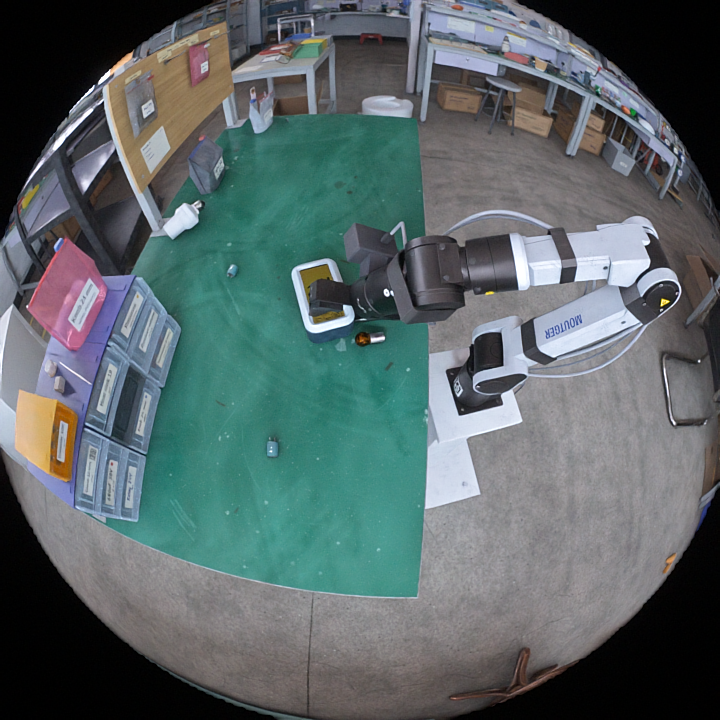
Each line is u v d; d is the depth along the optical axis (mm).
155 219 648
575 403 1303
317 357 542
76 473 316
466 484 1143
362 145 830
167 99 517
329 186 738
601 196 2055
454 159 2076
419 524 430
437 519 1106
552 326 411
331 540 418
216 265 628
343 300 448
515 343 458
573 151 2222
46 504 954
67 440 304
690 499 996
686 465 1107
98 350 368
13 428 634
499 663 783
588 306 369
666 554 866
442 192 1885
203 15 1834
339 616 933
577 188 2056
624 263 254
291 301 589
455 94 2344
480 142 2233
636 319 323
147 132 503
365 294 423
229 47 3151
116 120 381
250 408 501
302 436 485
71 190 853
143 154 520
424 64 2394
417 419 499
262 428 488
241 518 426
